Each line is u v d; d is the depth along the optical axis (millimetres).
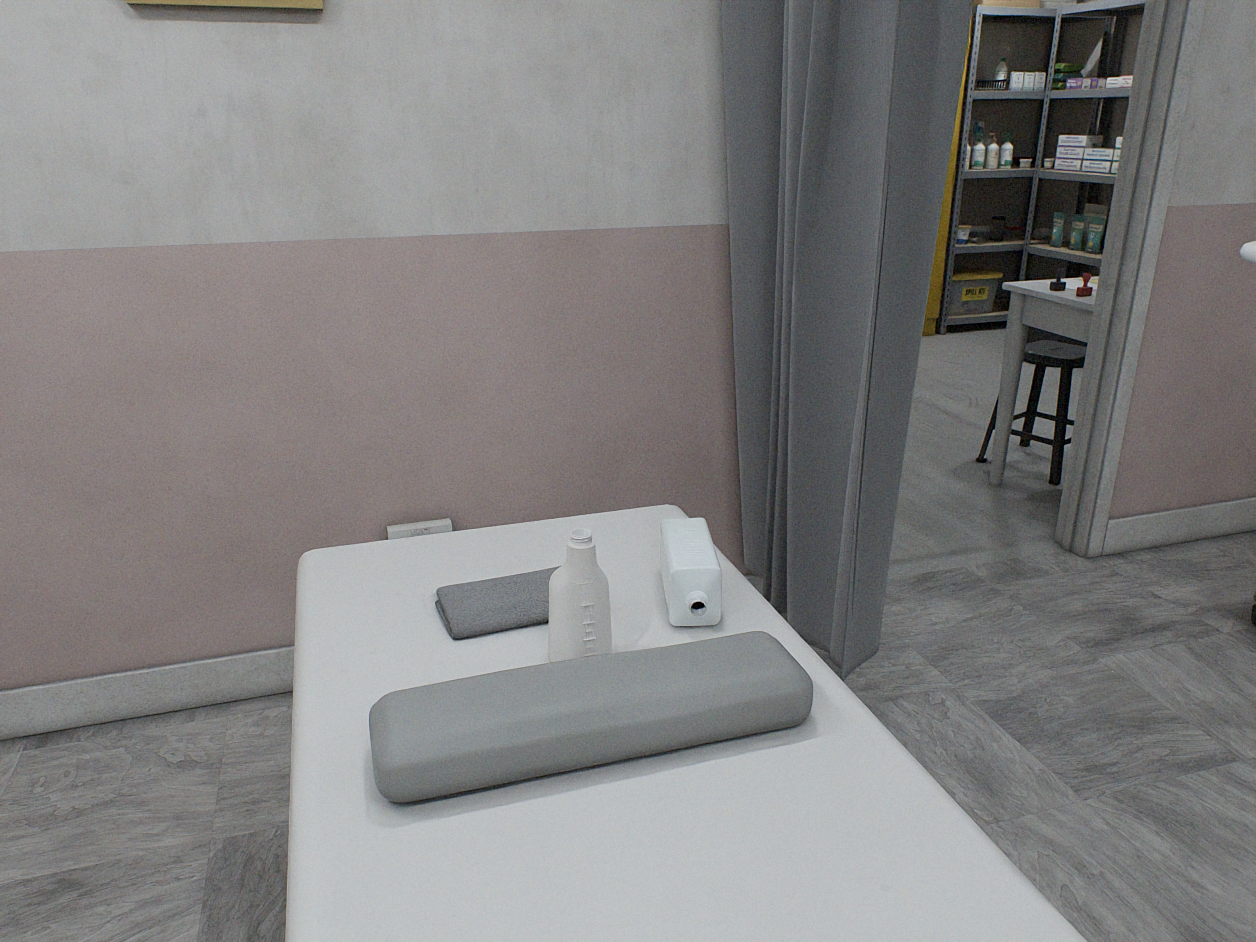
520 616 1321
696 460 2407
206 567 2117
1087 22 5716
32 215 1792
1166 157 2520
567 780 1021
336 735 1096
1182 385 2826
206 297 1931
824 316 1952
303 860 917
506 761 986
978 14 5258
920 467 3691
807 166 1824
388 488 2184
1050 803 1894
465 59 1930
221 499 2077
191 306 1928
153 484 2022
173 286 1905
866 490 1977
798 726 1109
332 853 921
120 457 1984
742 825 955
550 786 1012
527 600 1348
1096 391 2793
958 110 5406
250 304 1961
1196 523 3023
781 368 2053
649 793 1001
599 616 1172
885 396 1950
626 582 1452
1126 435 2825
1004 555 2955
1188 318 2746
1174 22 2419
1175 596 2702
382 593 1421
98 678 2113
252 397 2024
